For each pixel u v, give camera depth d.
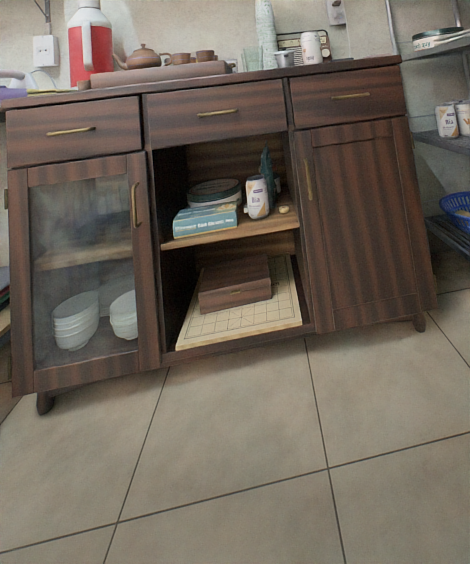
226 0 1.352
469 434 0.639
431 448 0.623
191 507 0.577
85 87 0.892
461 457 0.603
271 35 1.172
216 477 0.619
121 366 0.788
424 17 1.431
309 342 0.922
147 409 0.777
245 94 0.898
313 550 0.505
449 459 0.602
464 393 0.722
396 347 0.868
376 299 0.870
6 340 0.840
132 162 0.848
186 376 0.857
